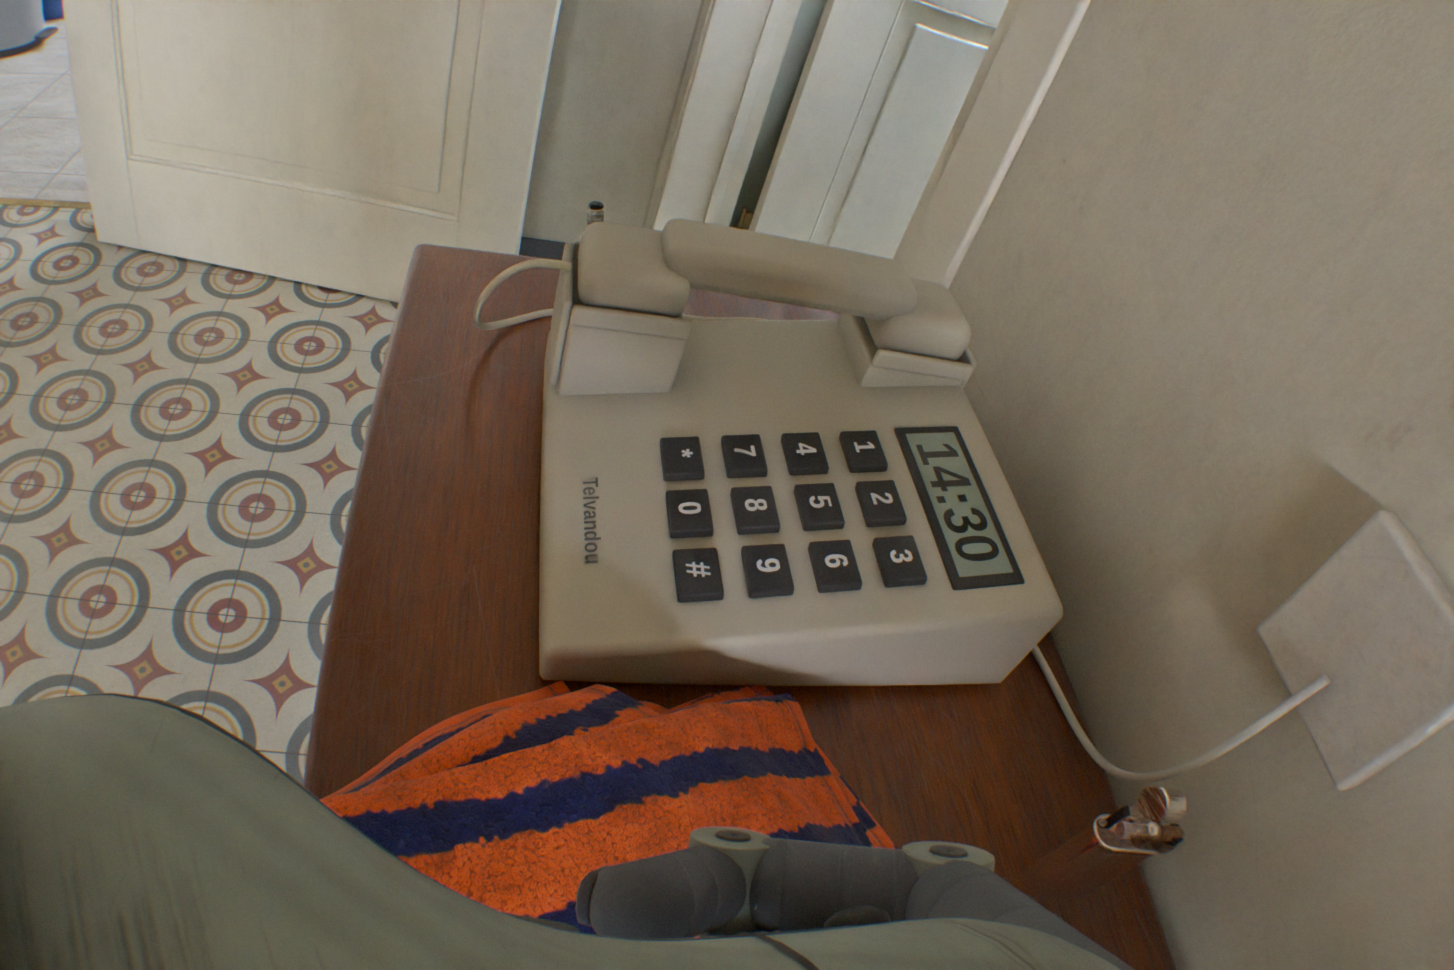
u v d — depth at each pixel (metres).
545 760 0.213
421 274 0.448
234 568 1.105
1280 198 0.291
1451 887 0.195
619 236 0.354
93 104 1.257
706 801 0.229
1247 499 0.303
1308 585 0.260
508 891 0.187
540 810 0.204
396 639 0.296
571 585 0.305
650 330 0.353
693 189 1.577
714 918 0.120
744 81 1.427
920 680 0.339
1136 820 0.255
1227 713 0.300
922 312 0.384
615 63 1.512
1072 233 0.423
